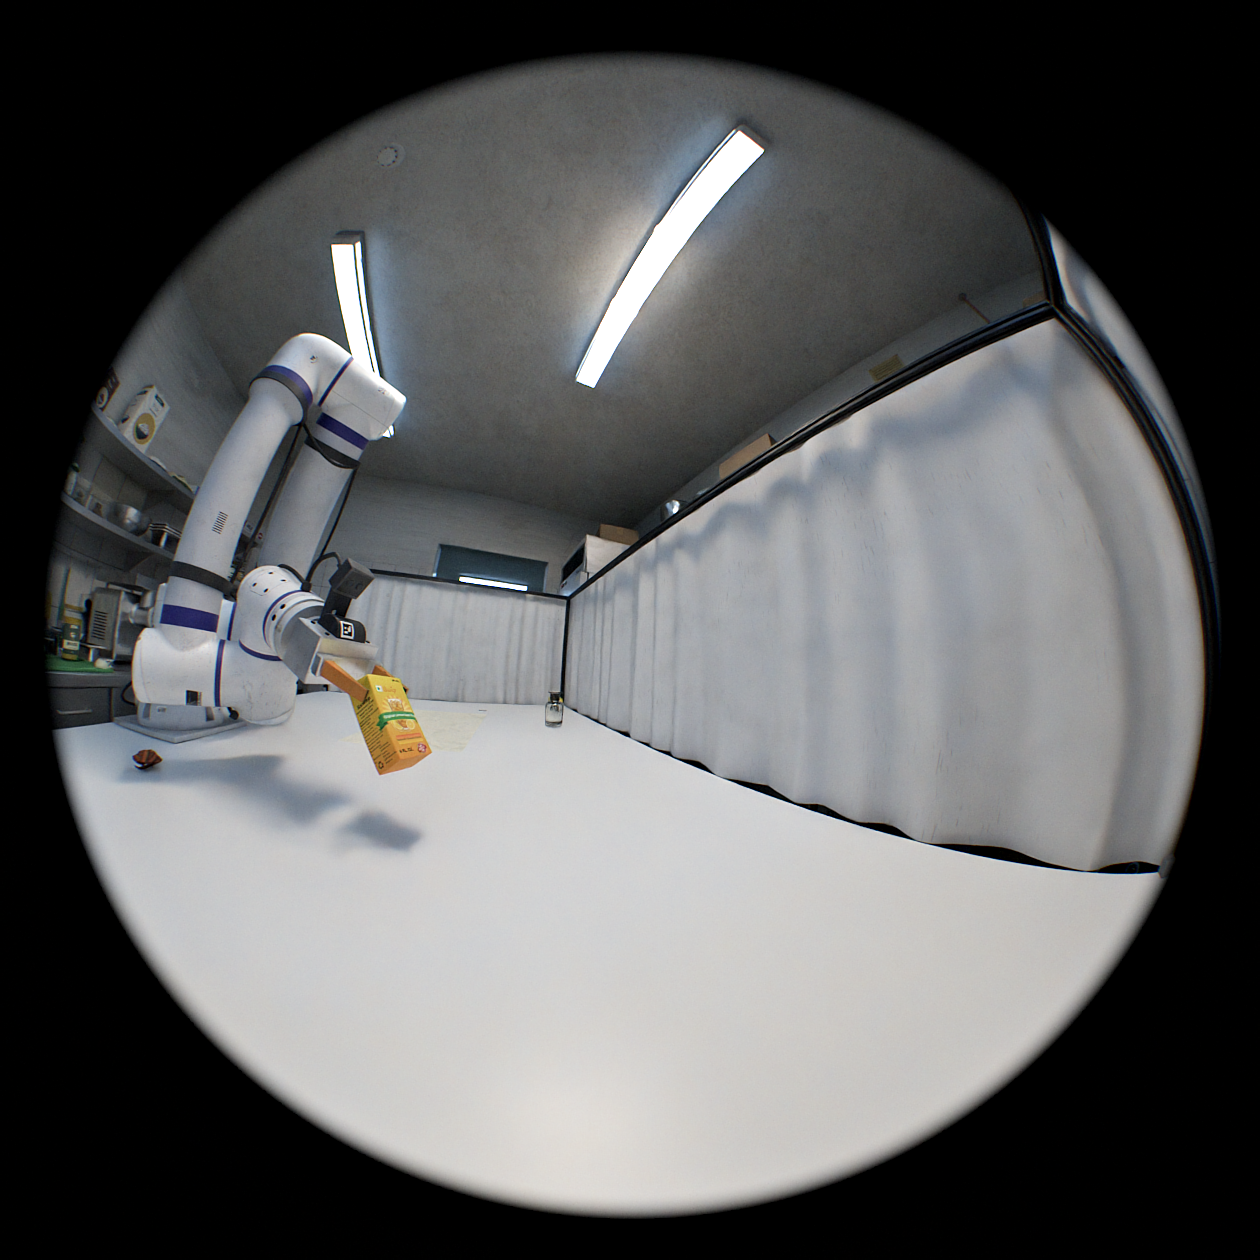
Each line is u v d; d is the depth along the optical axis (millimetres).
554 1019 76
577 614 1517
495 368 1031
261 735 312
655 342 939
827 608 390
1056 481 97
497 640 1436
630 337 918
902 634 284
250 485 185
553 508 2460
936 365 175
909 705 264
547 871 220
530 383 1155
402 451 1500
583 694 1296
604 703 1098
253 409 149
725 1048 58
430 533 1927
